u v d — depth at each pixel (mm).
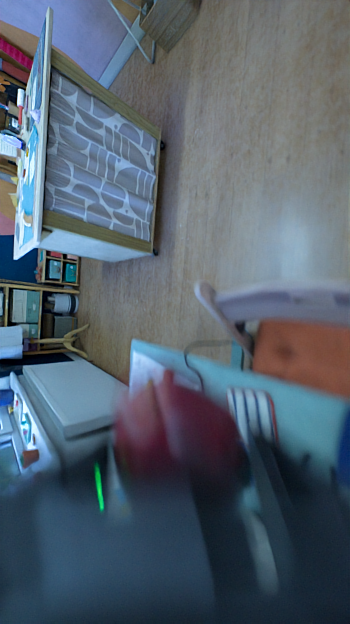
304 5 1097
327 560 52
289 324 590
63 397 1632
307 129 1070
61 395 1672
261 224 1227
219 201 1443
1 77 2369
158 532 55
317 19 1053
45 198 1294
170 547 53
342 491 78
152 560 51
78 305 3275
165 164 1867
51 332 3093
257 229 1243
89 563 52
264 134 1230
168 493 61
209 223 1498
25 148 1591
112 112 1524
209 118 1527
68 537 56
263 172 1228
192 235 1611
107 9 2013
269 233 1192
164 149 1883
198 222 1572
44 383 1870
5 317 2687
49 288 2971
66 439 1306
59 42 2302
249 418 113
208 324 1478
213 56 1517
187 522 57
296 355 565
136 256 1964
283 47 1167
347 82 959
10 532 63
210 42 1541
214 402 105
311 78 1064
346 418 330
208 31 1558
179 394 98
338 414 344
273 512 83
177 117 1773
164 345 1805
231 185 1379
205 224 1524
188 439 91
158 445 90
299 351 554
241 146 1335
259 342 638
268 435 102
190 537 54
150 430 92
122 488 63
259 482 99
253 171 1272
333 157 989
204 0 1595
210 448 93
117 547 54
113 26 2134
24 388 1979
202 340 1512
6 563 57
